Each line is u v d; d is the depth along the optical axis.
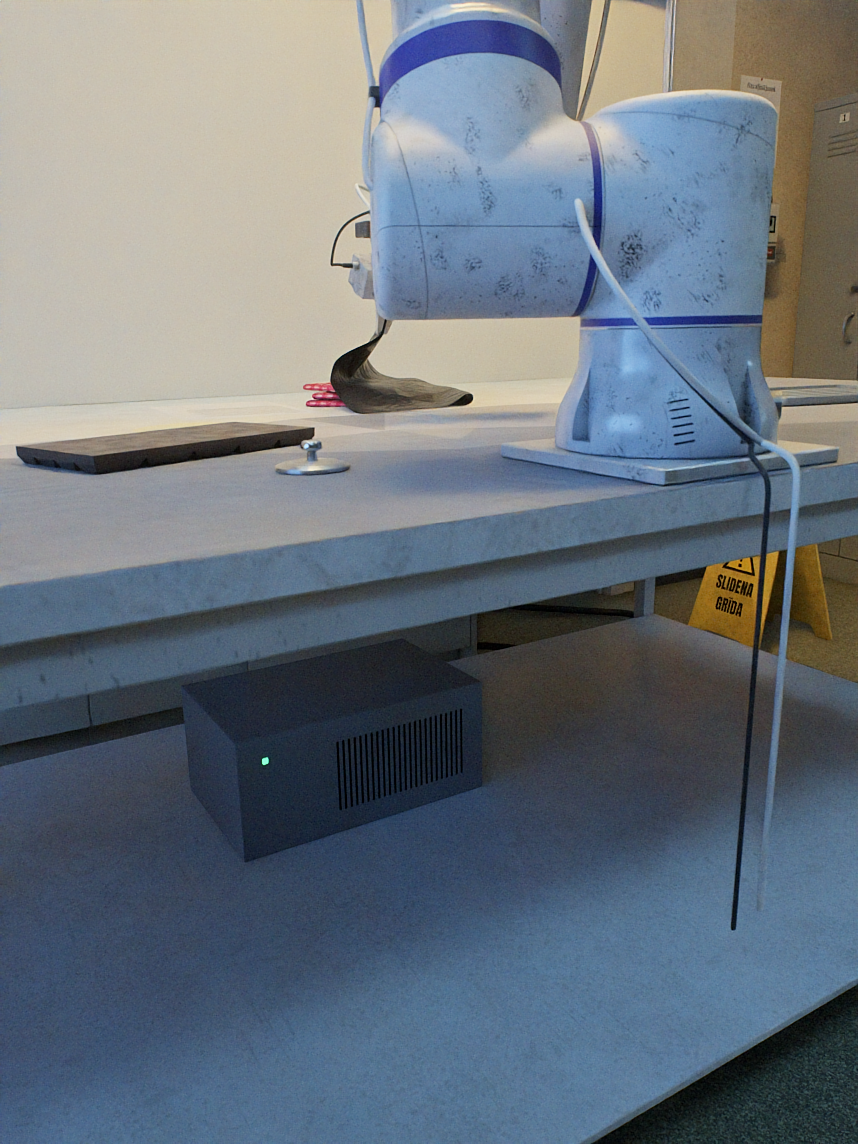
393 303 0.751
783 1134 1.166
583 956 1.157
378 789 1.473
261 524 0.599
